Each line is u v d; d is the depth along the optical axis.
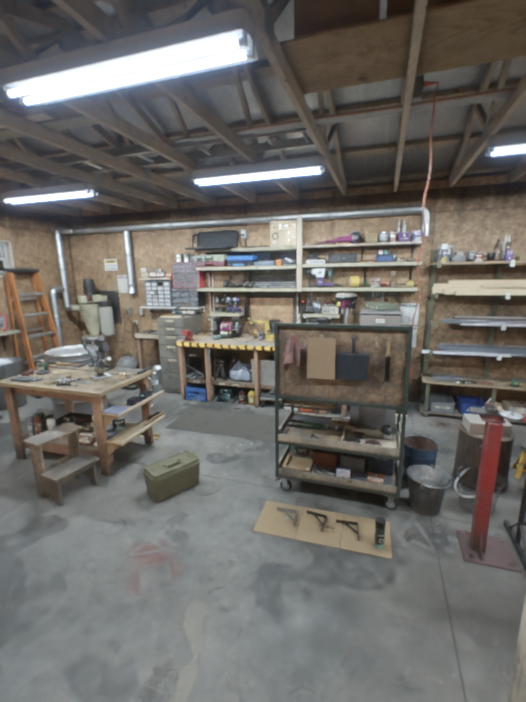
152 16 2.604
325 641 1.751
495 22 1.545
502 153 2.661
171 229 5.438
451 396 4.509
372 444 2.690
